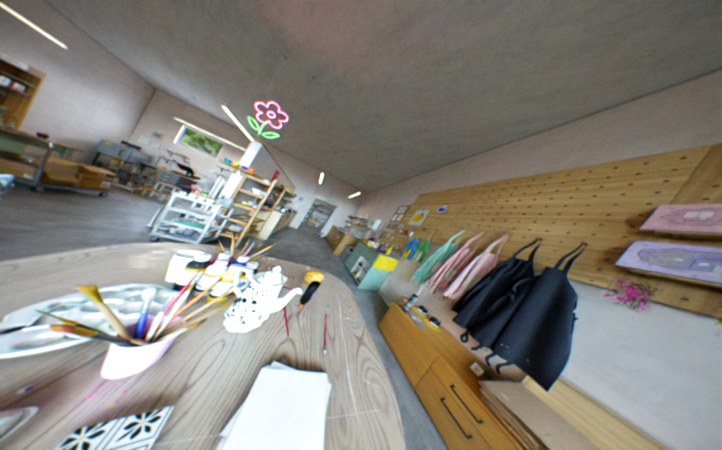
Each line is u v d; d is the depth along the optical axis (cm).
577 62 109.5
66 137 327.5
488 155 209.9
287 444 23.0
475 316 122.1
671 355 65.4
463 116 179.3
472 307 121.6
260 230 307.7
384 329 150.4
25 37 241.7
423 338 115.1
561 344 83.1
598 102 126.1
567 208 113.9
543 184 134.8
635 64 101.6
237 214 259.3
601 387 73.5
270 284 39.9
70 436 17.8
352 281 263.2
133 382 24.3
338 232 503.7
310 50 168.2
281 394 28.6
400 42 134.0
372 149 320.6
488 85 141.5
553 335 86.5
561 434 62.2
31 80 256.6
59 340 24.9
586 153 124.1
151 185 329.1
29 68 245.7
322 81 201.6
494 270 121.5
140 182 311.2
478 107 163.5
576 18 93.1
